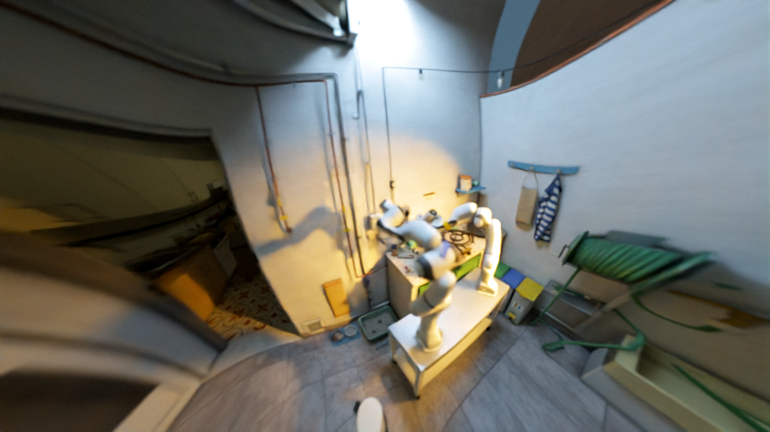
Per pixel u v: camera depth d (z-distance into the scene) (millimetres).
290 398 1101
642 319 1037
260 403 1105
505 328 1431
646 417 994
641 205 913
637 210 922
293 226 1225
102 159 1620
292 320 1485
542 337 1304
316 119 1050
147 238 1890
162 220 2053
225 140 837
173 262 1584
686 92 830
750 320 844
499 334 1391
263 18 747
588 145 976
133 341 1029
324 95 1010
